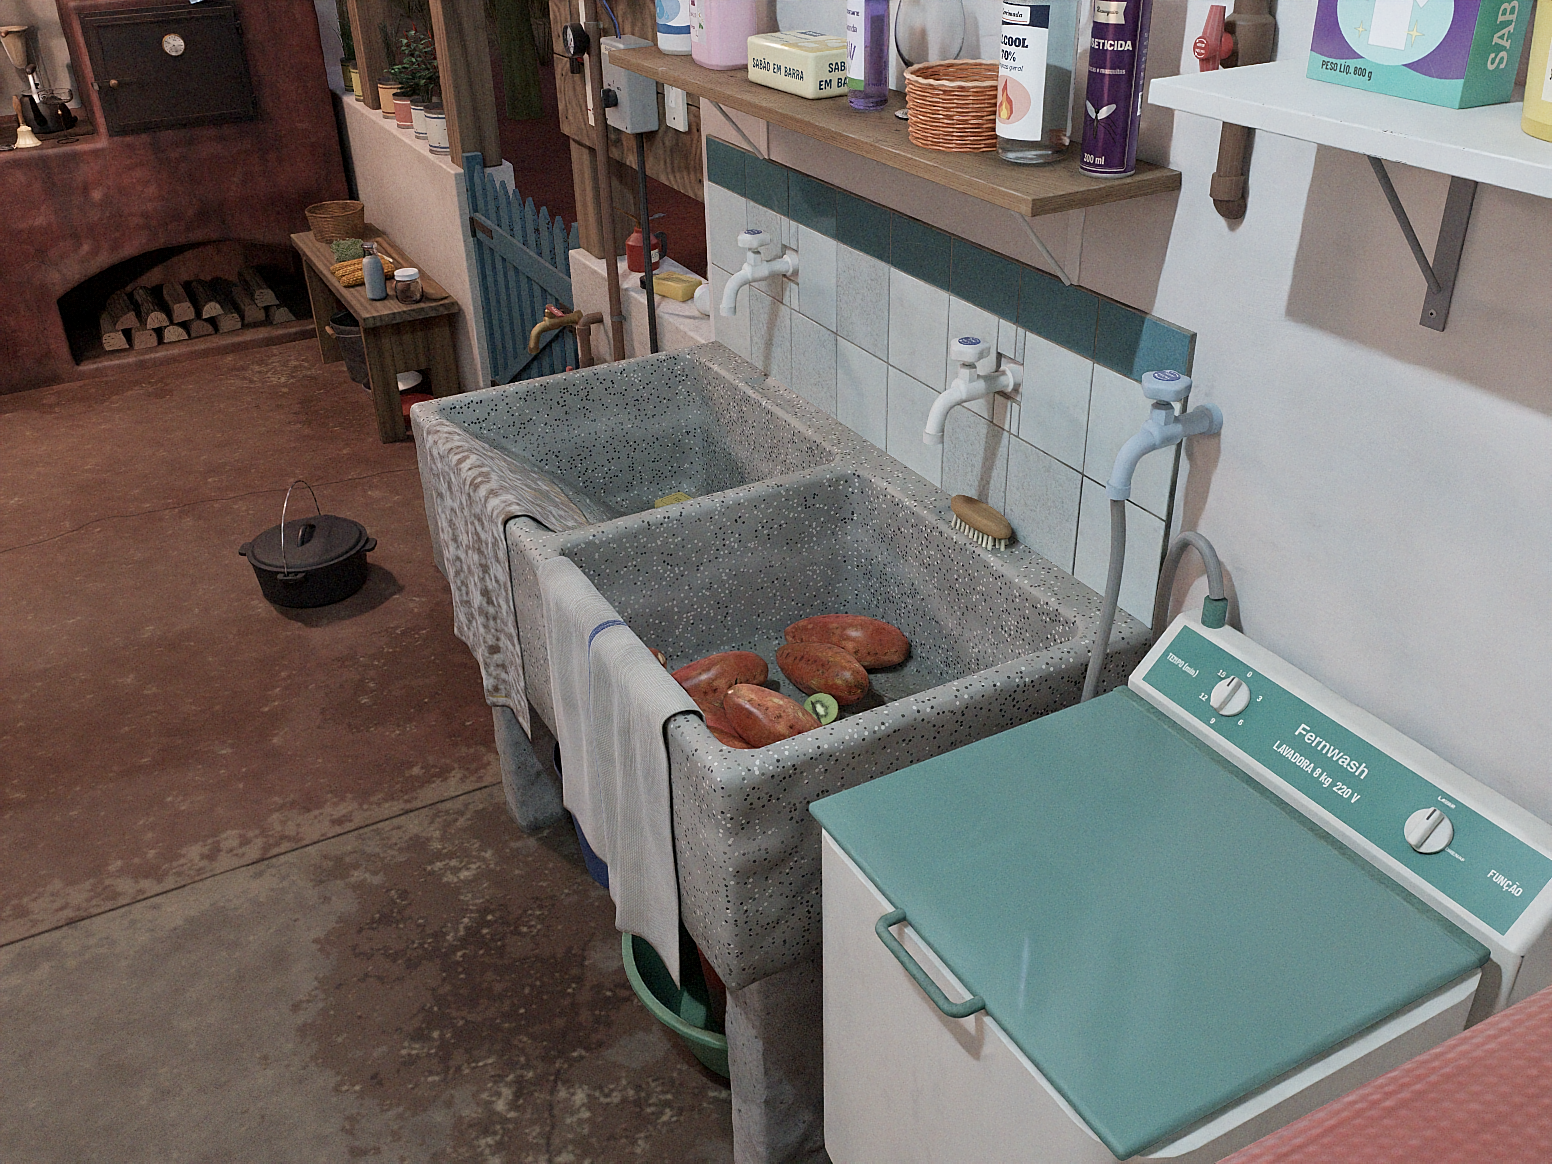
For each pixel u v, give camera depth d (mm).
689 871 1617
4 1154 2100
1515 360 1173
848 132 1653
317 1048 2263
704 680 1976
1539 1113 197
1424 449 1277
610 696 1712
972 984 1168
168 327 5086
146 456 4335
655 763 1612
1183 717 1495
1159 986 1160
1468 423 1229
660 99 2581
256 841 2717
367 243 4140
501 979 2385
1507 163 903
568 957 2426
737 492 2031
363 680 3204
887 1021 1338
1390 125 991
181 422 4566
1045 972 1176
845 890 1346
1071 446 1726
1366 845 1306
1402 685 1371
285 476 4182
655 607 2035
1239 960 1183
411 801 2814
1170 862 1292
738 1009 1758
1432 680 1337
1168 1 1412
